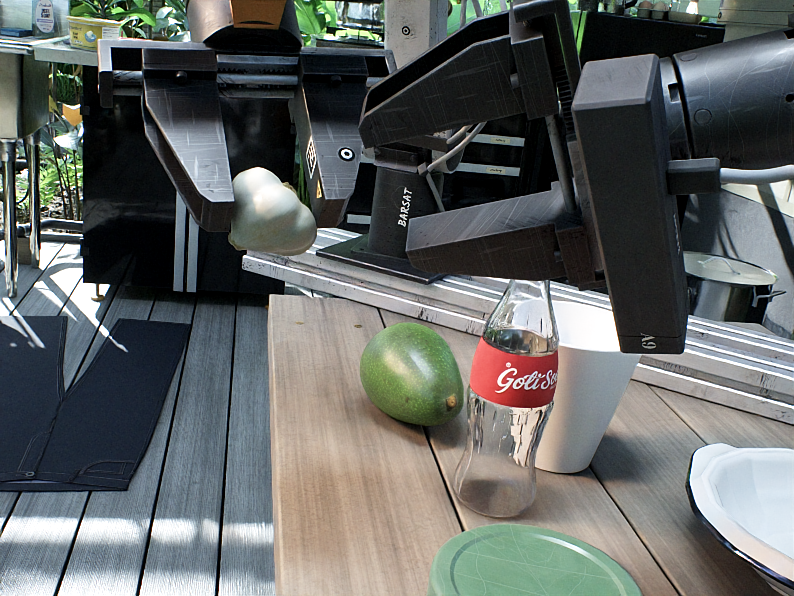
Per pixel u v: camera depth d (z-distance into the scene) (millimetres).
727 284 2704
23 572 1653
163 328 2895
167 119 404
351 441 604
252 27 428
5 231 2932
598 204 316
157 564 1722
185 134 402
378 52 460
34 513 1837
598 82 296
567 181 386
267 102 2892
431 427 639
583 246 396
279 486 538
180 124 405
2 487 1907
